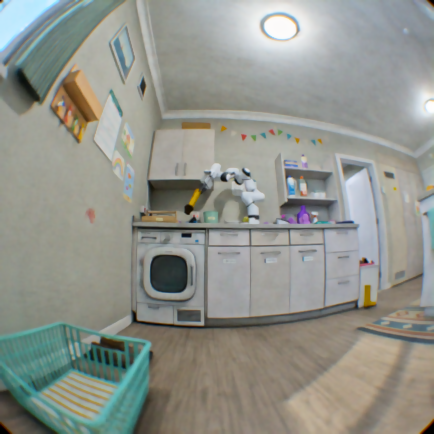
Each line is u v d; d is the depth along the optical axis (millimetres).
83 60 754
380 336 875
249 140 2864
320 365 793
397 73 1395
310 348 1066
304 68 1942
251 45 1725
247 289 1821
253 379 773
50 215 744
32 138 557
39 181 651
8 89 305
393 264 2518
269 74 2135
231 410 515
